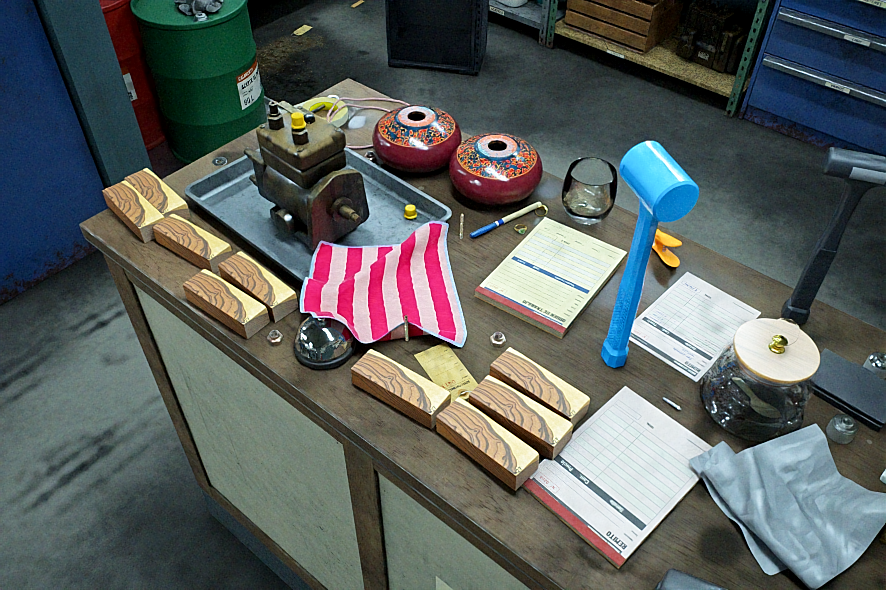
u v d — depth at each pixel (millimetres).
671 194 813
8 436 2093
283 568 1746
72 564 1841
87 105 2304
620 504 903
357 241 1232
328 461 1165
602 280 1161
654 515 894
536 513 901
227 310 1081
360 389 1026
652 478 928
